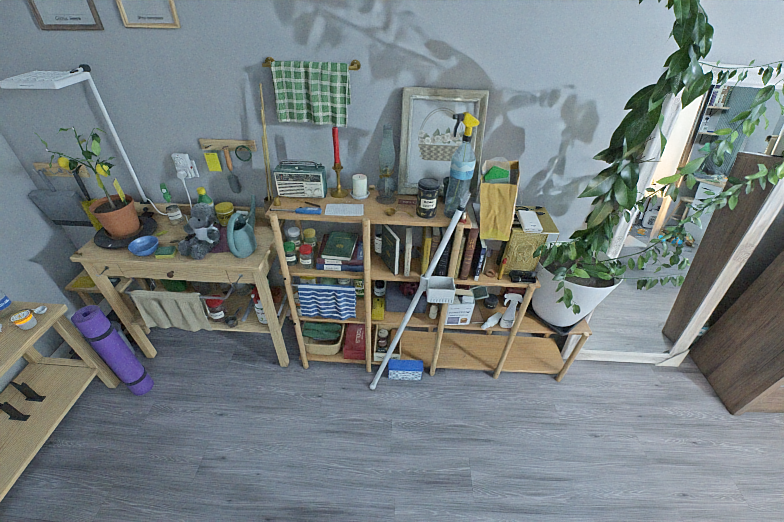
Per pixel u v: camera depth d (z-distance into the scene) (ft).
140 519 4.701
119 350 5.443
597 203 4.531
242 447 5.507
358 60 4.457
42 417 5.093
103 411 5.862
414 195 5.077
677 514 4.918
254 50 4.430
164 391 6.196
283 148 5.262
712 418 6.069
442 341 7.021
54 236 6.268
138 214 5.936
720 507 4.986
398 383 6.481
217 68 4.583
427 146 4.854
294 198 4.911
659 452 5.603
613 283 5.284
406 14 4.116
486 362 6.662
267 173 5.242
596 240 4.907
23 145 5.393
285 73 4.384
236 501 4.926
